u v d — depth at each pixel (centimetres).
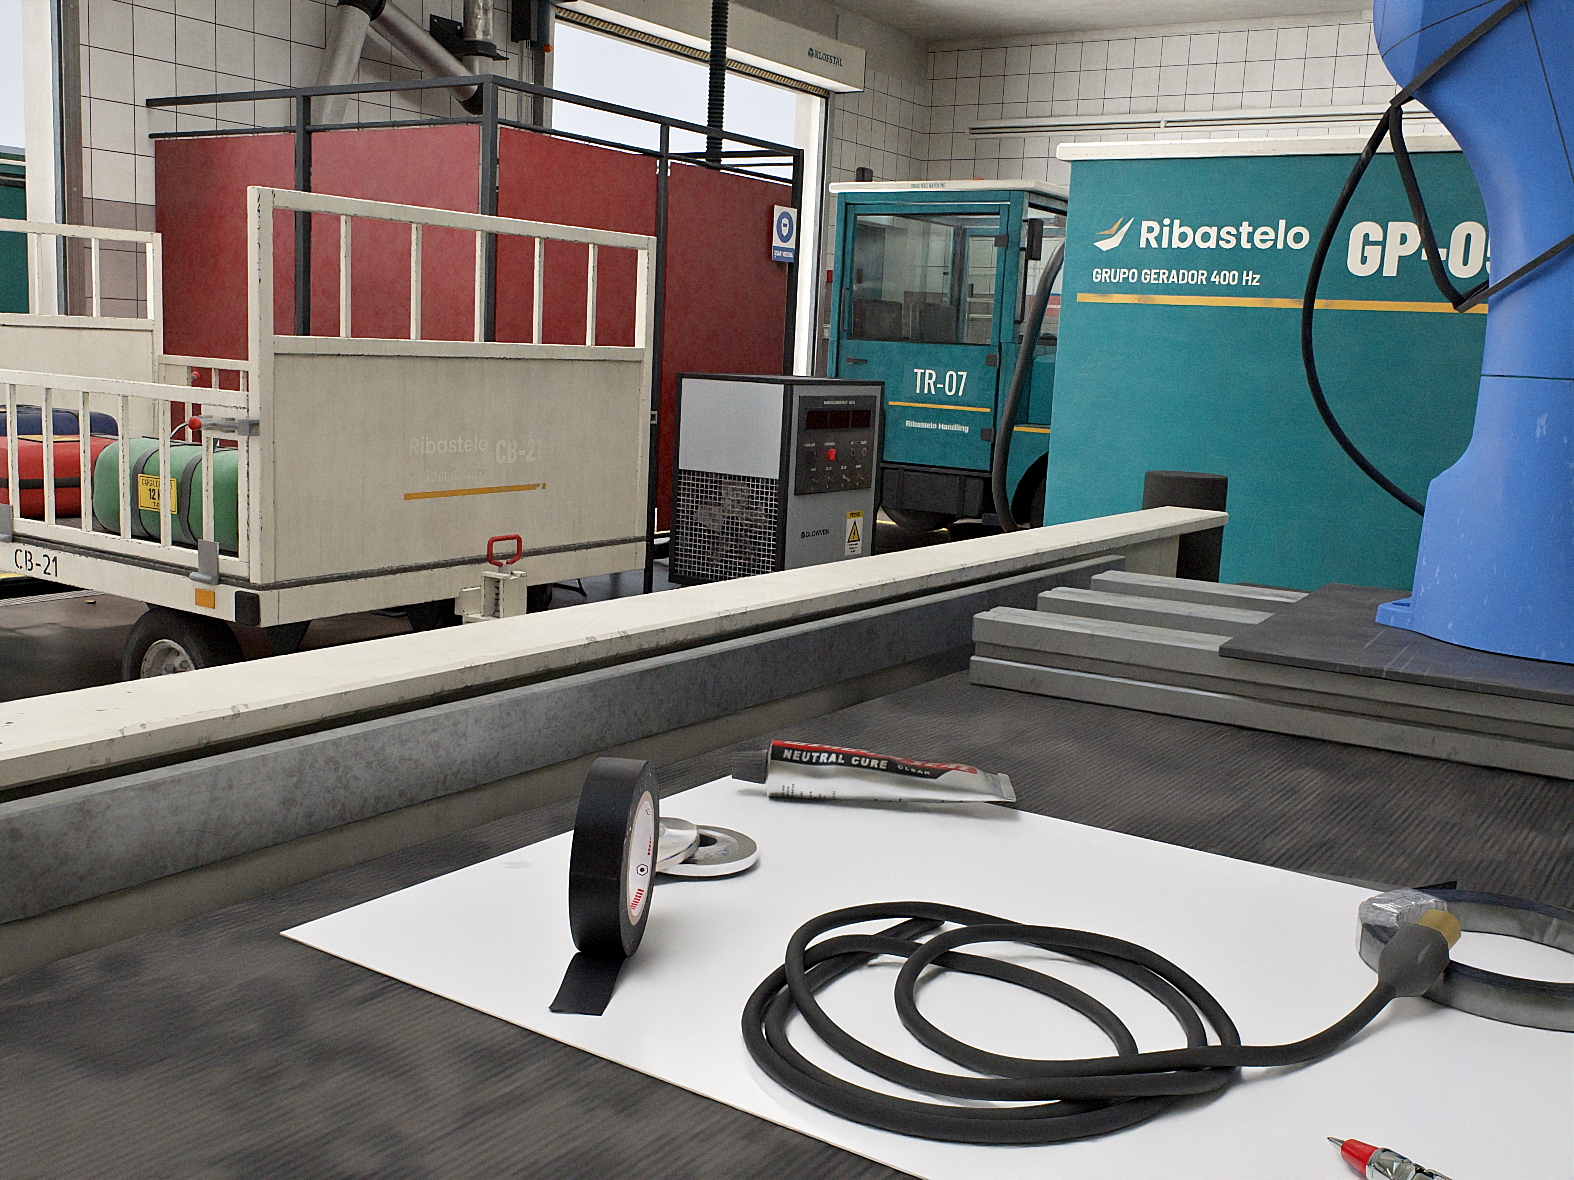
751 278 688.5
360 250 588.1
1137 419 337.4
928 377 816.2
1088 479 345.1
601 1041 40.8
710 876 53.7
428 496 392.1
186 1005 41.9
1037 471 825.2
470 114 801.0
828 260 1102.8
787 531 592.9
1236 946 49.7
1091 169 337.2
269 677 58.0
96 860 47.2
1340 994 46.3
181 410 659.0
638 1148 35.7
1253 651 77.1
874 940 46.3
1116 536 120.2
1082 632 83.8
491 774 61.3
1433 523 84.2
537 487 425.4
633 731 68.7
